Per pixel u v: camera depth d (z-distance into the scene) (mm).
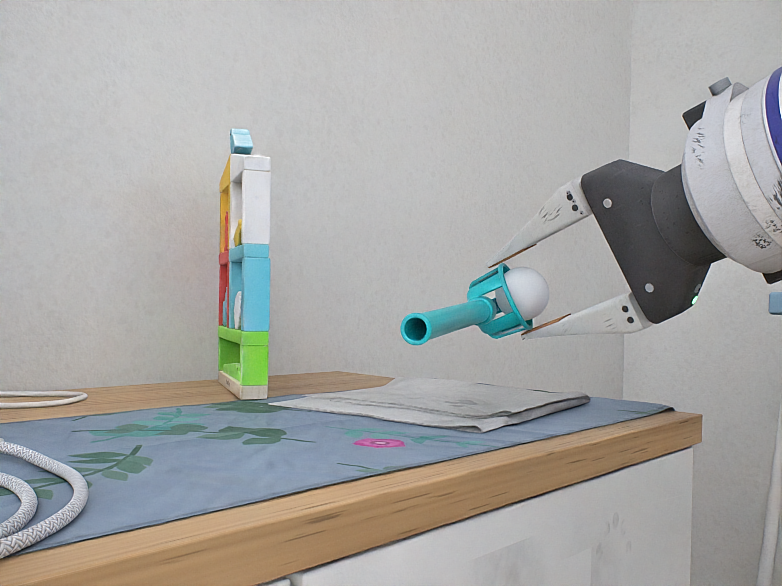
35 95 613
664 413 596
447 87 1008
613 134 1365
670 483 558
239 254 604
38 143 615
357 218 886
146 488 315
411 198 957
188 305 720
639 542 519
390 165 927
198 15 724
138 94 679
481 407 560
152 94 690
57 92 626
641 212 470
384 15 916
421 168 971
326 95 848
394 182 933
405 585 339
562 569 442
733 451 1276
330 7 851
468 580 374
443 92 1002
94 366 652
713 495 1294
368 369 902
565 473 440
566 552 446
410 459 389
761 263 410
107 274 660
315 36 835
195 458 375
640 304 491
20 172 605
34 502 274
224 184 687
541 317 1190
